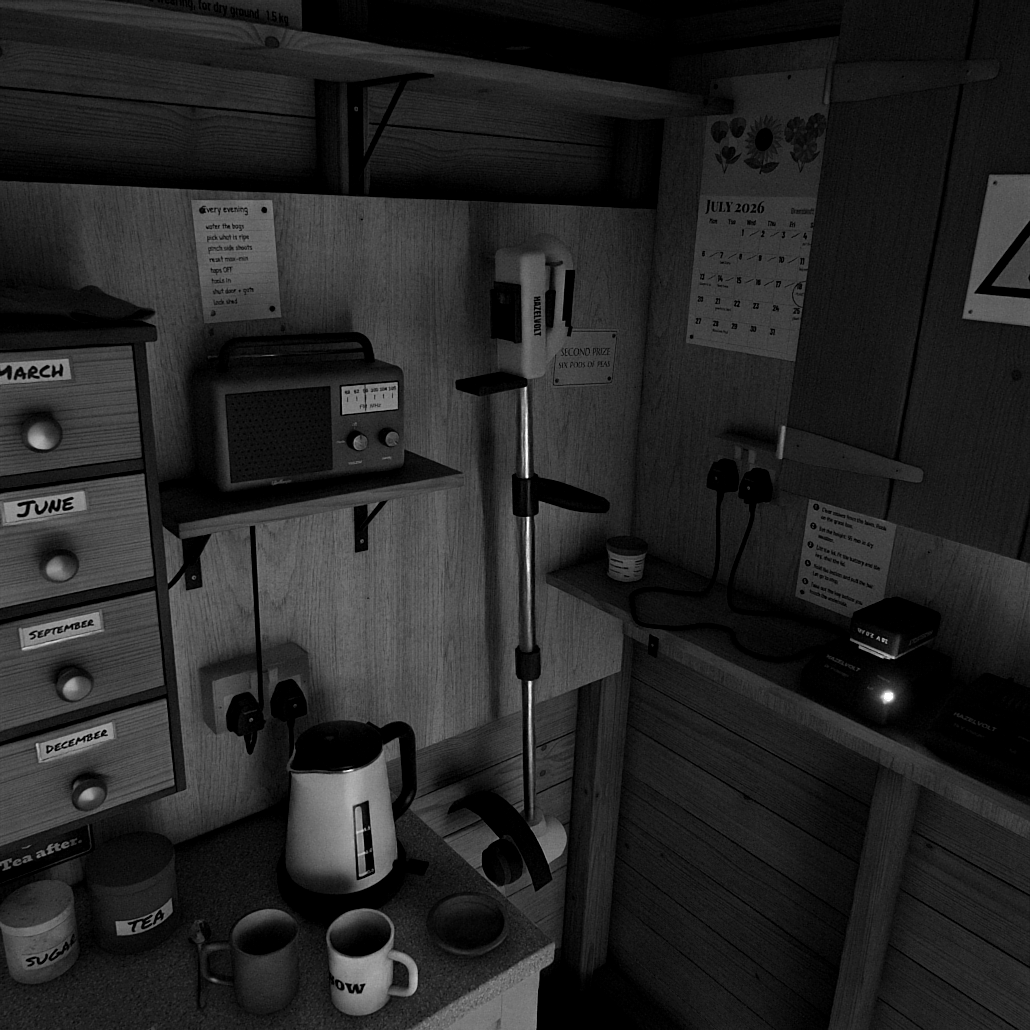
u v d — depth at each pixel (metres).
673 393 1.649
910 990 1.576
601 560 1.725
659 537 1.739
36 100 1.055
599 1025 1.829
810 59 1.334
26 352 0.818
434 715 1.602
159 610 0.967
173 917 1.192
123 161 1.130
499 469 1.543
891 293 1.033
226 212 1.143
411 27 1.318
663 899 2.038
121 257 1.081
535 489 1.394
